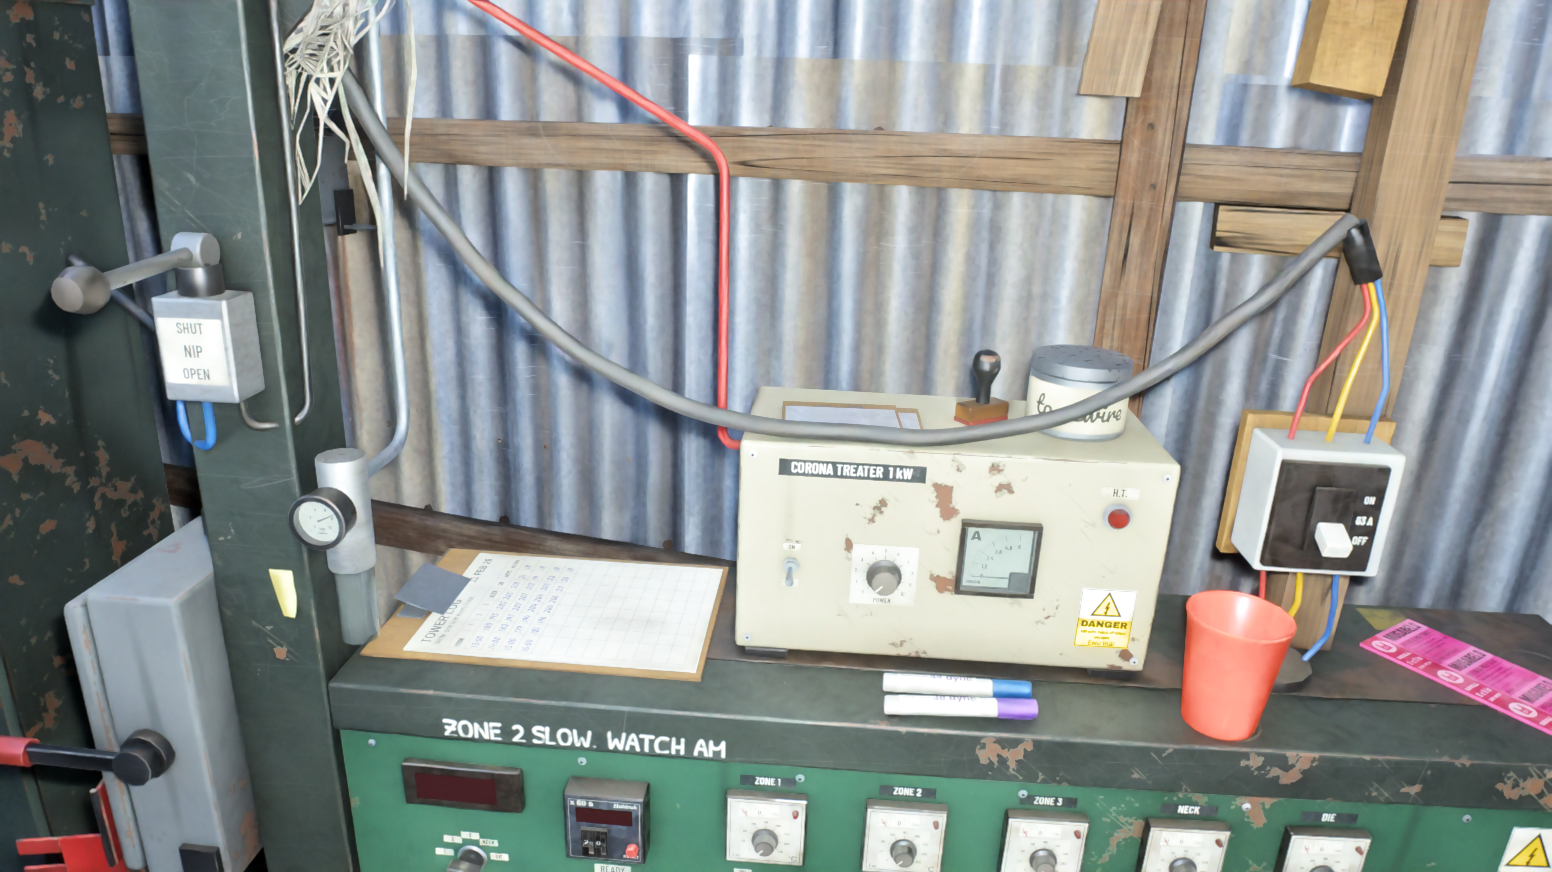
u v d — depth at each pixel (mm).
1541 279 1147
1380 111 843
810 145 1297
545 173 1475
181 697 829
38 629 1477
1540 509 1219
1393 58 825
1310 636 984
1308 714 880
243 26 697
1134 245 1171
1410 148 829
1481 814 840
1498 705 892
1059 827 858
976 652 929
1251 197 1161
